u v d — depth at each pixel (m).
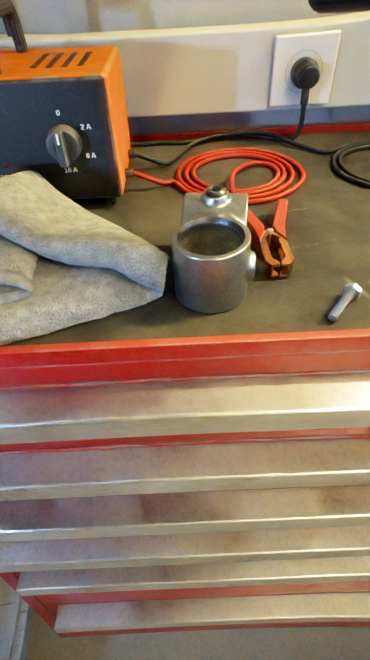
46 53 0.479
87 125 0.425
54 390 0.331
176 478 0.372
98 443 0.389
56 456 0.393
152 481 0.372
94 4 0.559
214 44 0.553
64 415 0.313
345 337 0.303
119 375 0.325
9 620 0.886
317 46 0.550
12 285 0.335
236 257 0.308
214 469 0.377
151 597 0.714
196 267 0.310
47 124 0.424
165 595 0.708
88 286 0.342
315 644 0.957
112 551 0.506
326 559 0.575
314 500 0.447
